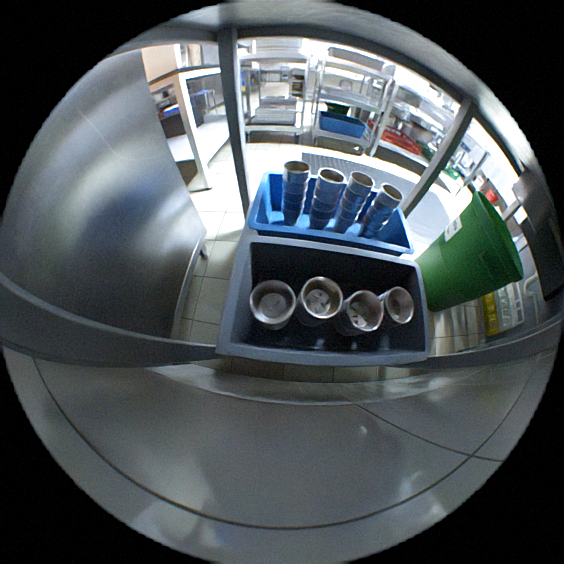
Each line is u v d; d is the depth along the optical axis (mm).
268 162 1086
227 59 142
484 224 266
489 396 97
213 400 258
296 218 525
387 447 111
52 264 89
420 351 314
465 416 95
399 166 1254
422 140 1291
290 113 981
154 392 203
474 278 370
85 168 103
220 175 1021
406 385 417
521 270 190
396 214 475
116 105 82
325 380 588
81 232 140
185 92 360
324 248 390
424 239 868
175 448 90
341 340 452
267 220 566
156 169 281
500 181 669
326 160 1119
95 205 155
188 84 1172
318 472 89
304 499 54
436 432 100
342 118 1088
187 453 90
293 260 442
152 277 359
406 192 1049
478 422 60
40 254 63
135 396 157
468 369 380
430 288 616
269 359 299
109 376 170
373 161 1214
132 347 146
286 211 501
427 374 539
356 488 58
